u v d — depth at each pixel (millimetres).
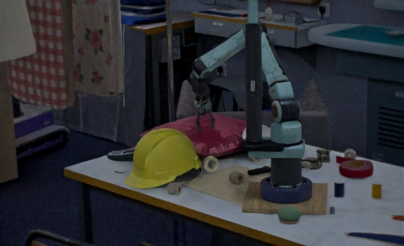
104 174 3783
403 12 5851
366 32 5629
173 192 3533
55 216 5620
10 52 3322
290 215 3252
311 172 3750
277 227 3241
